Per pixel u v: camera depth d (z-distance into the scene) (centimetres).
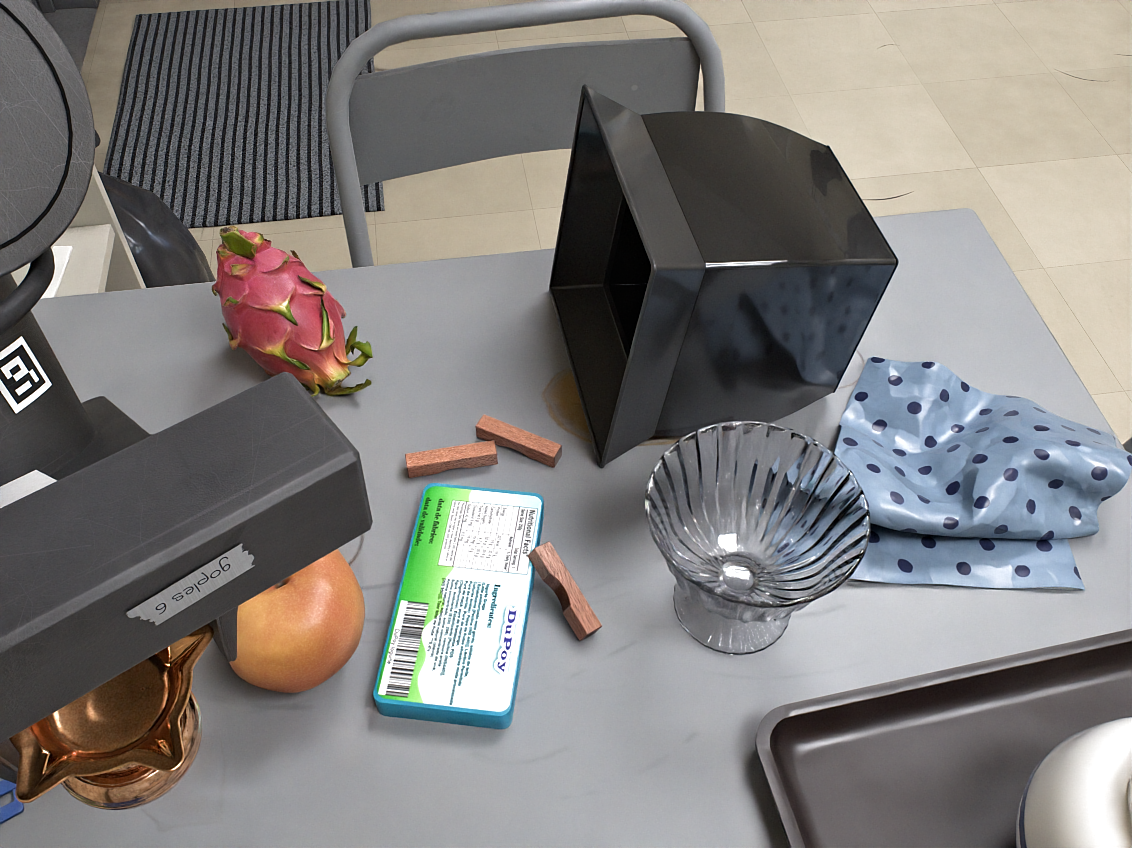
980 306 79.2
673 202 61.5
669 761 56.5
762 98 225.3
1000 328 77.7
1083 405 72.9
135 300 79.0
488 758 56.5
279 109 221.0
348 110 98.9
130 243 155.4
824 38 240.9
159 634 19.5
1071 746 48.9
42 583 17.9
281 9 246.3
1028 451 64.4
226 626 32.3
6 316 17.3
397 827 54.2
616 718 58.0
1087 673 59.2
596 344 75.5
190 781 55.6
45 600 17.7
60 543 18.5
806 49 237.9
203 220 197.2
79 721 32.6
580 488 68.1
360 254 104.1
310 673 54.8
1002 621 62.1
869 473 64.4
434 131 105.2
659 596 63.0
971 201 203.4
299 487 19.5
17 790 30.0
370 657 60.3
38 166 18.1
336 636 54.8
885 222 85.4
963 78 230.8
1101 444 65.5
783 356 65.8
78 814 54.5
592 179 71.9
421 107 102.6
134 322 77.5
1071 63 234.9
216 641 34.9
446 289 80.0
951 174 208.8
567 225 75.2
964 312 78.7
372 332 77.0
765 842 53.8
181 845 53.5
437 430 71.1
